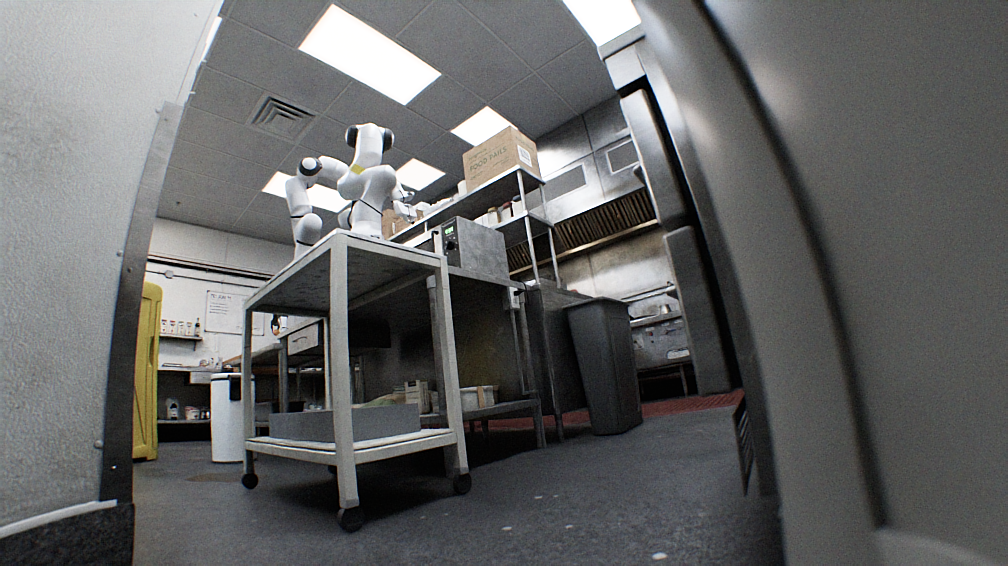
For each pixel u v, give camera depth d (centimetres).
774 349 16.7
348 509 87.1
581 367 212.4
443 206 284.8
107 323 61.5
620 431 194.6
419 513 100.4
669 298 432.9
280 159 413.2
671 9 21.4
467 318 251.1
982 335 8.8
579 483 112.1
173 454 246.8
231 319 520.9
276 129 360.9
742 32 17.1
